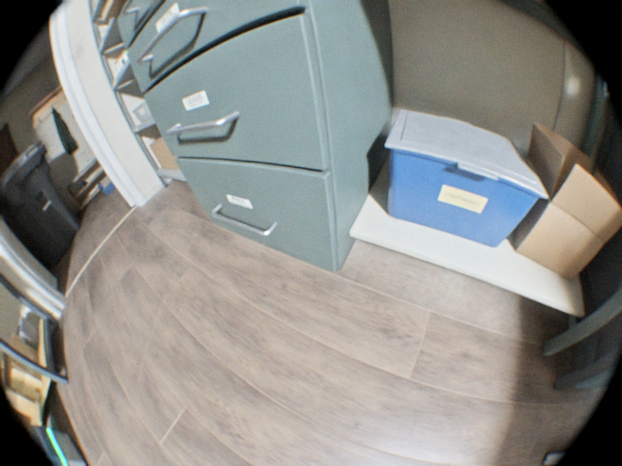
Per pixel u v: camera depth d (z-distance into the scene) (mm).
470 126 360
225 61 191
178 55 199
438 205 364
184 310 585
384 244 432
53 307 570
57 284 821
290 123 233
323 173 283
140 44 188
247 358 468
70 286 769
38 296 456
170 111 321
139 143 950
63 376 324
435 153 285
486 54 256
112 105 692
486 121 418
